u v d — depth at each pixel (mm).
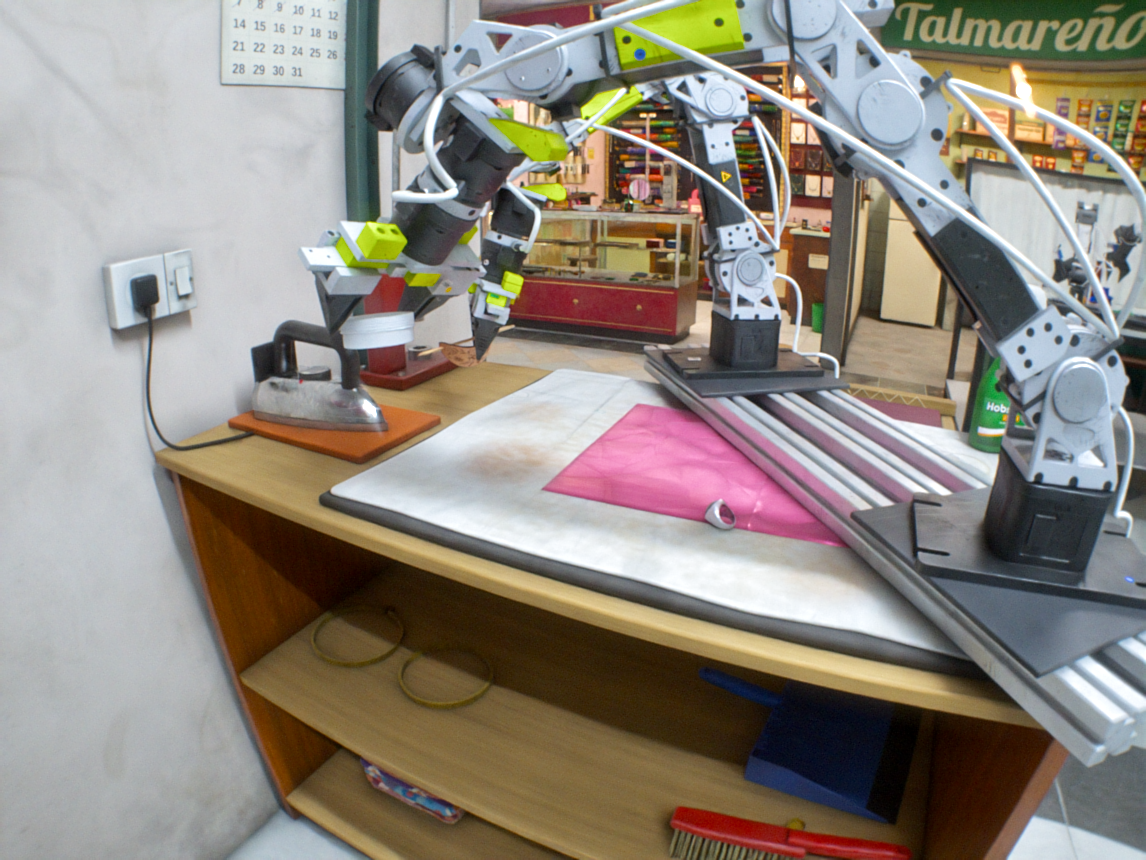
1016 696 359
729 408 792
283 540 1019
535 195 799
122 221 709
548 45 355
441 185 487
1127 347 3178
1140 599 364
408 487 679
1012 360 379
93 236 675
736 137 5890
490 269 823
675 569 539
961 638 417
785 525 603
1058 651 338
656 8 333
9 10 538
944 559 434
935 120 352
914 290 5457
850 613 472
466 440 802
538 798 769
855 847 595
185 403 861
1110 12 2676
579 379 1040
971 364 4400
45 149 591
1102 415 367
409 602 1172
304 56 905
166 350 816
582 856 689
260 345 877
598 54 404
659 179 6375
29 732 659
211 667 950
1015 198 2770
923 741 815
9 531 625
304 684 947
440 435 817
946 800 624
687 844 670
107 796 762
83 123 623
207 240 843
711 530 599
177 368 839
